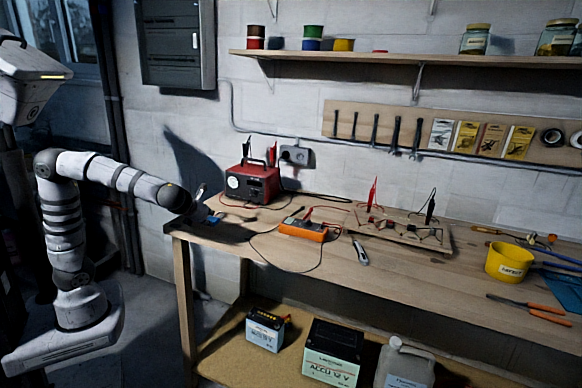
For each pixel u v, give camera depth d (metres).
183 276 1.152
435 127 1.139
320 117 1.336
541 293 0.811
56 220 0.827
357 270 0.863
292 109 1.374
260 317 1.440
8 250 1.829
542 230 1.143
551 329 0.689
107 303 1.040
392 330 1.539
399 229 1.057
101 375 1.186
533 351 1.299
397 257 0.940
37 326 0.954
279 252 0.931
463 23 1.038
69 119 1.982
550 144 1.007
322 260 0.902
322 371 1.288
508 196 1.150
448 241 0.997
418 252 0.976
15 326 0.908
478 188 1.181
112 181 0.774
